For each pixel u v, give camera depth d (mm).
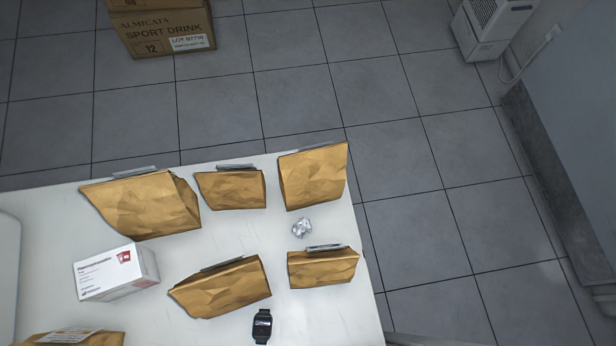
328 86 1924
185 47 1917
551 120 1613
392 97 1917
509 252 1641
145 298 810
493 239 1659
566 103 1521
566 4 1608
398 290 1557
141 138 1764
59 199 883
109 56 1931
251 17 2073
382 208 1689
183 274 832
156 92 1863
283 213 895
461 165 1790
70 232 855
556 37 1518
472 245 1645
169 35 1823
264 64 1957
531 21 1819
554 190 1658
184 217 777
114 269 719
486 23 1778
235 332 793
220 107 1847
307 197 828
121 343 765
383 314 1519
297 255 724
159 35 1810
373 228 1652
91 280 710
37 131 1753
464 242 1648
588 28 1370
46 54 1917
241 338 789
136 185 667
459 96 1939
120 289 740
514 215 1707
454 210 1702
